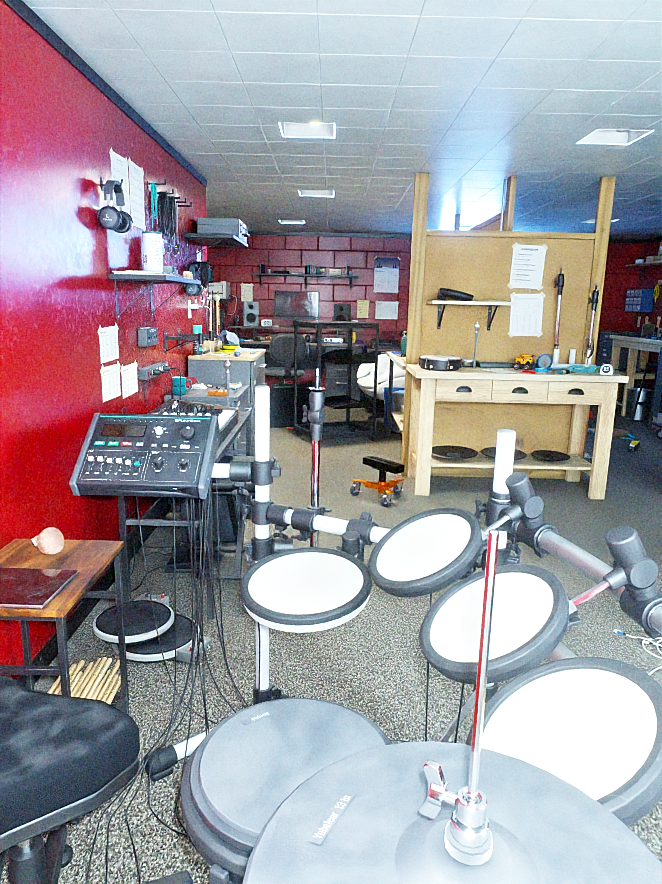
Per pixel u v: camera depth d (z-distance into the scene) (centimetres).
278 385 581.5
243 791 70.3
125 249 276.8
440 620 96.1
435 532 118.6
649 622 91.5
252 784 71.3
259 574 134.0
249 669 207.6
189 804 70.7
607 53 208.4
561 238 411.9
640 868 47.4
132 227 285.3
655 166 371.4
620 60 214.3
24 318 187.0
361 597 123.3
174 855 137.6
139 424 158.0
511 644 83.7
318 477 162.2
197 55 218.0
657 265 731.4
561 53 209.1
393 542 122.6
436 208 552.3
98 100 241.5
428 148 340.5
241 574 279.4
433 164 379.1
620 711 65.1
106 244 253.4
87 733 99.8
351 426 589.1
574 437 433.3
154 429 157.0
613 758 60.5
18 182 181.7
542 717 69.8
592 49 205.3
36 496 197.3
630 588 92.8
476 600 96.0
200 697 192.5
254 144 340.2
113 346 264.0
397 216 608.7
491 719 73.6
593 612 251.7
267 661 175.5
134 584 267.3
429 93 251.9
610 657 219.5
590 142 323.0
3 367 175.6
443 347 427.7
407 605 254.1
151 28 196.9
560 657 116.2
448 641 90.7
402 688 199.2
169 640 214.7
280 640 225.8
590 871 46.0
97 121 240.9
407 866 44.6
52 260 204.8
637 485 434.3
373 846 47.2
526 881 43.5
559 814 51.6
